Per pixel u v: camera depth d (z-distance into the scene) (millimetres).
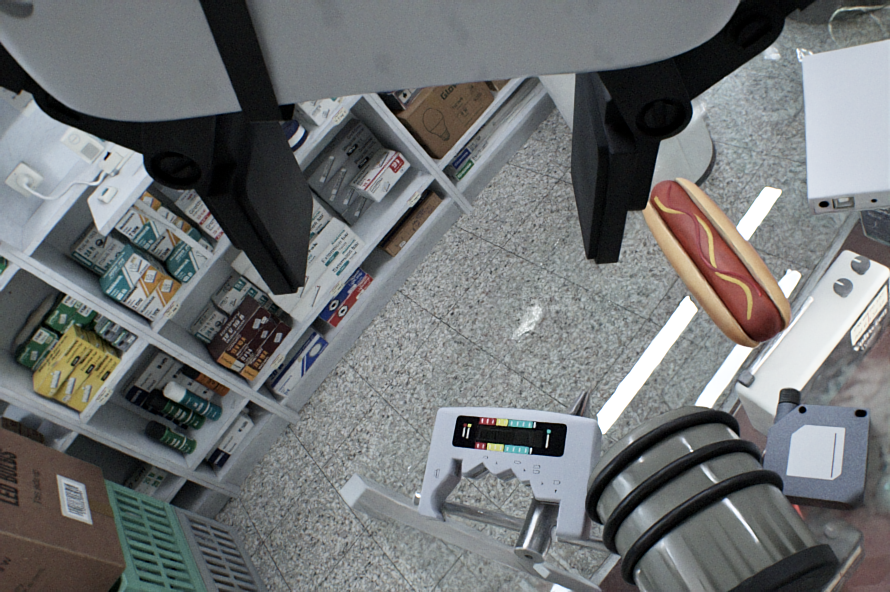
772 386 500
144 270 1566
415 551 1541
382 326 2069
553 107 2237
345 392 1991
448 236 2146
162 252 1667
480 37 75
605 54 79
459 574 1446
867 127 375
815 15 1768
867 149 366
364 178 1962
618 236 136
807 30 1819
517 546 323
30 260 1349
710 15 75
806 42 1794
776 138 1658
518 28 74
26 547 1125
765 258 1483
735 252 371
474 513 344
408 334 1983
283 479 1926
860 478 277
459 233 2124
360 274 2017
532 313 1769
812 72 423
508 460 331
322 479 1838
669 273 1606
